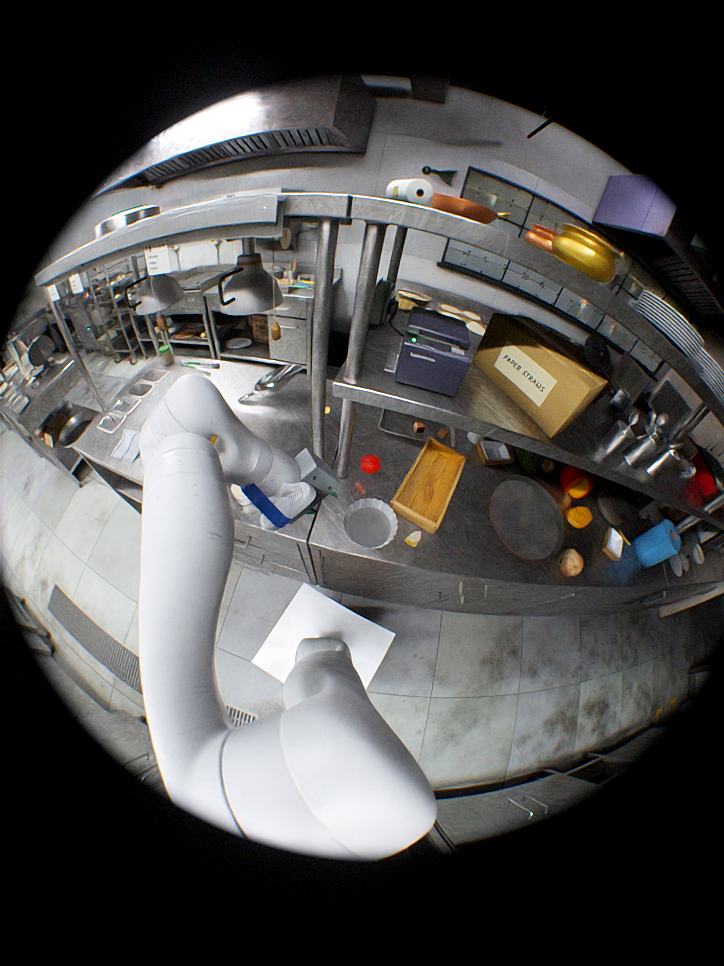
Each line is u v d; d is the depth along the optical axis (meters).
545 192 1.090
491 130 0.788
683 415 1.576
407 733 0.915
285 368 0.968
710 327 1.048
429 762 0.804
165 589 0.096
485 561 0.713
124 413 0.784
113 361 2.204
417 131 0.928
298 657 0.372
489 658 1.214
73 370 0.996
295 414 0.931
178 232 0.245
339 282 2.156
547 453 0.542
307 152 1.101
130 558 1.141
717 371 0.354
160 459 0.146
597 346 1.910
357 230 1.727
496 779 0.705
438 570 0.678
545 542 0.777
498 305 2.046
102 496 1.295
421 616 1.340
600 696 0.997
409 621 1.314
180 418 0.196
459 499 0.831
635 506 0.825
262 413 0.909
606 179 0.741
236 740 0.060
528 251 0.251
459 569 0.688
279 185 1.375
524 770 0.723
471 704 1.036
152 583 0.093
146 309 0.496
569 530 0.828
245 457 0.276
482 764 0.784
